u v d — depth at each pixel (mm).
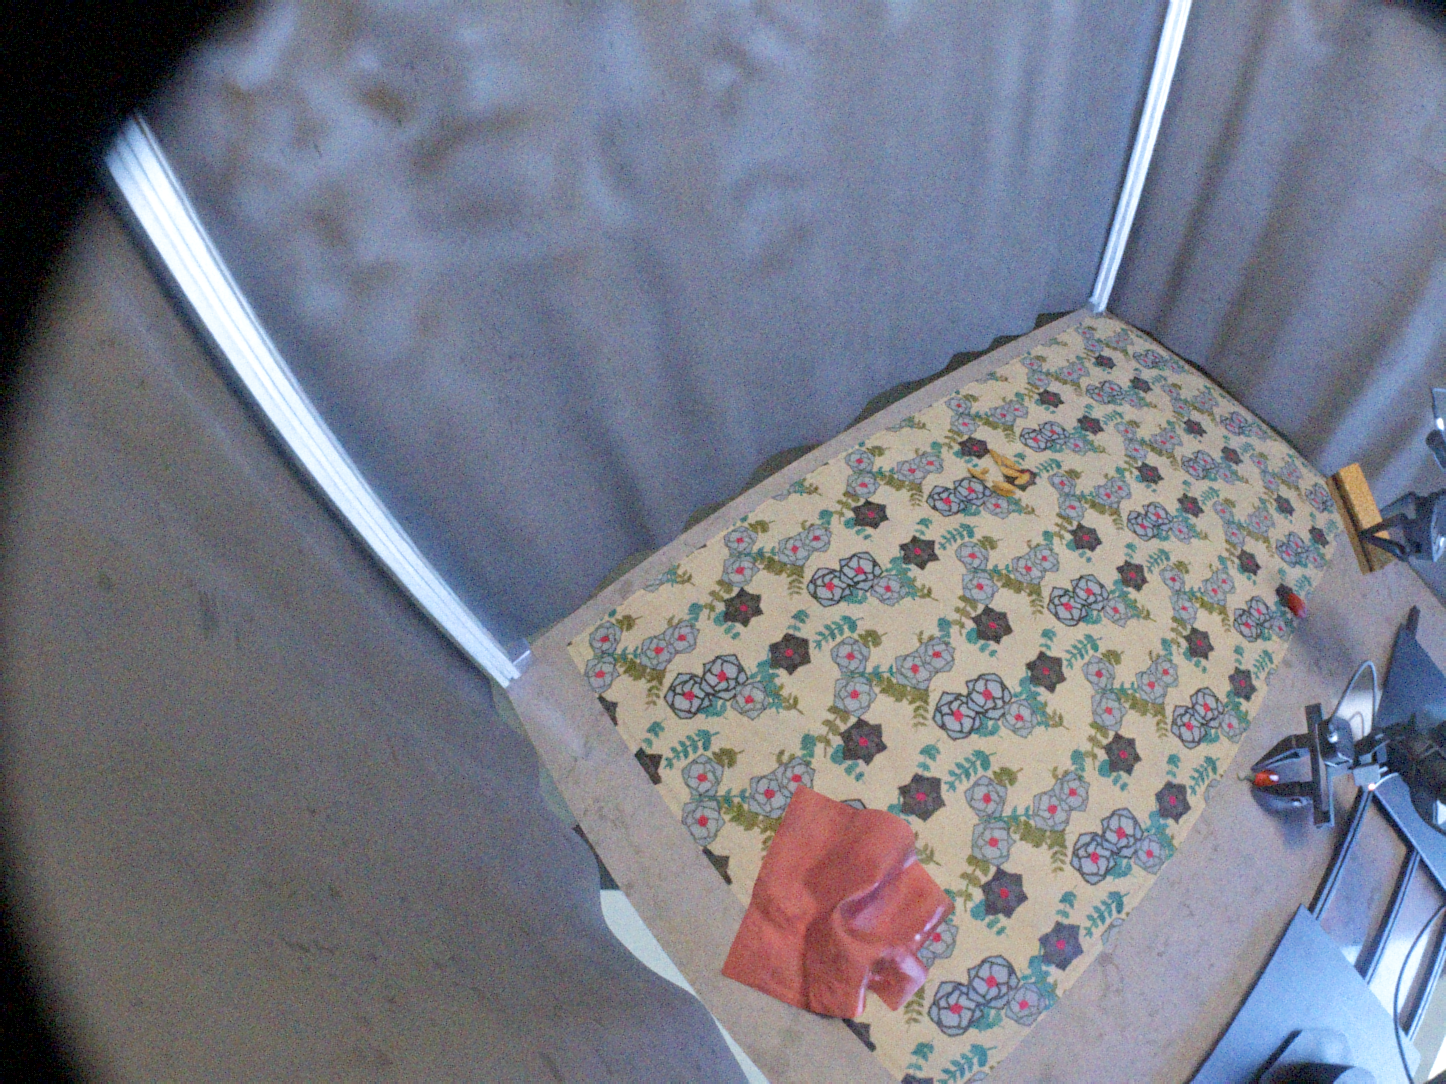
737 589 752
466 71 225
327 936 149
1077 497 837
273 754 175
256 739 165
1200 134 678
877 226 651
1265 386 931
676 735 660
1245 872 575
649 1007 395
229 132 131
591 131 340
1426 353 587
